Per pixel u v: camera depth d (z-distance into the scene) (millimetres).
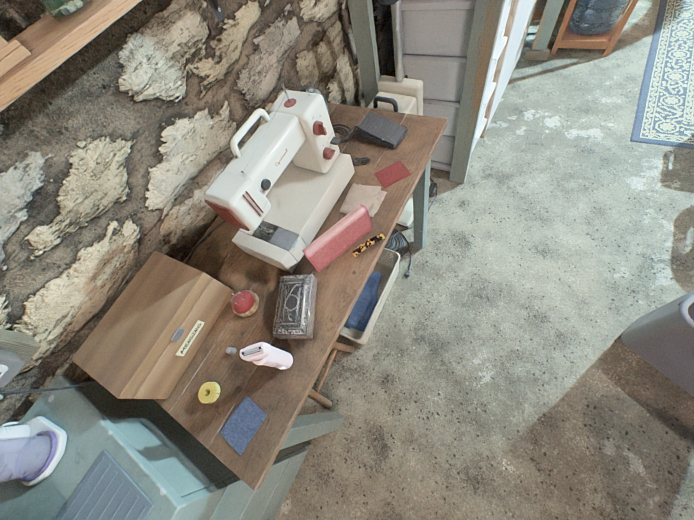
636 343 1060
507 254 1409
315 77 1190
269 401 624
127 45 635
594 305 1222
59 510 535
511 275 1359
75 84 584
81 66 586
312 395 1094
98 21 430
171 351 650
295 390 622
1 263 578
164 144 769
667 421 1007
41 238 618
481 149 1743
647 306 1177
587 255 1321
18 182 557
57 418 624
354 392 1282
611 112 1649
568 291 1270
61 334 699
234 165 612
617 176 1464
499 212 1523
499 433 1098
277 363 578
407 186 807
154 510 498
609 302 1215
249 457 583
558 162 1579
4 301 603
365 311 1414
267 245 730
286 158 653
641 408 1038
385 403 1234
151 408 788
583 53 1914
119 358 611
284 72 1050
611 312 1196
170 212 856
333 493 1132
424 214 1250
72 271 679
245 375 664
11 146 547
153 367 623
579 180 1502
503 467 1051
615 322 1177
